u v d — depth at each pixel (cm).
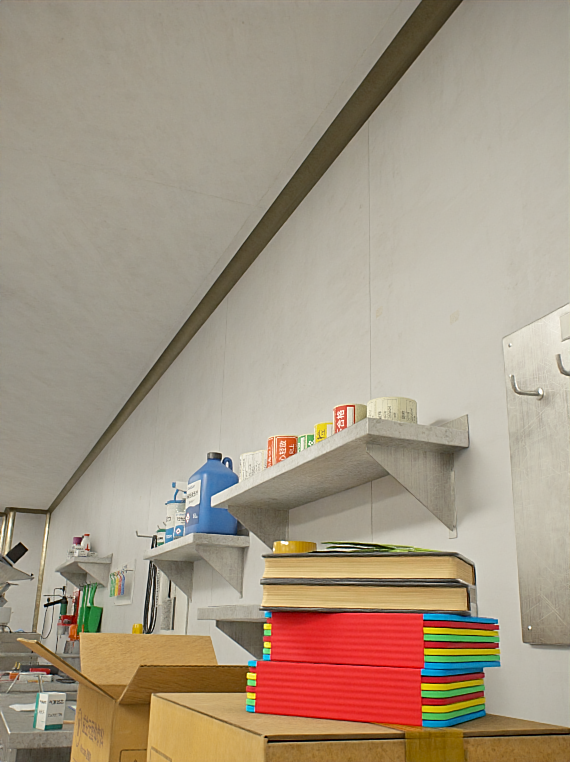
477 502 127.9
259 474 171.8
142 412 431.3
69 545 674.2
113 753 96.0
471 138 145.8
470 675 63.0
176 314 329.1
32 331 352.7
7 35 175.8
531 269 123.2
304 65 182.5
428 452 135.7
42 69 186.2
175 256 277.9
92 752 106.7
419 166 163.8
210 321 314.9
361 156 193.6
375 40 174.2
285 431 216.4
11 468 664.2
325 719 60.0
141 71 186.0
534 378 116.9
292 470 155.1
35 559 880.7
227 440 268.3
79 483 669.7
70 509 707.6
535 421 115.2
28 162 223.9
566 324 111.6
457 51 155.5
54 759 198.6
